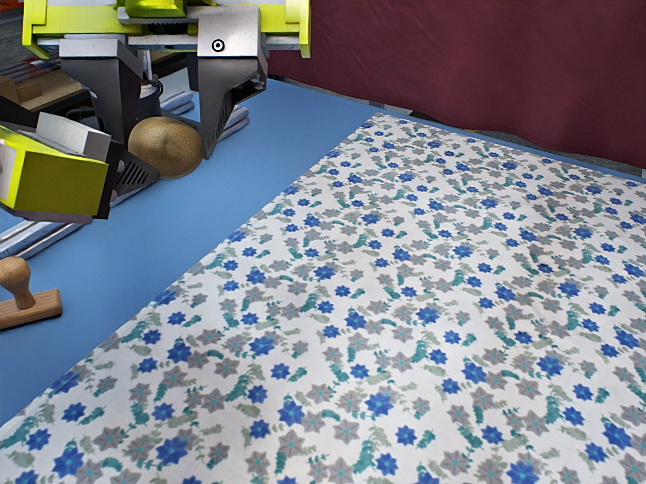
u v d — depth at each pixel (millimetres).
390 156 844
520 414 467
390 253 643
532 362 516
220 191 738
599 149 870
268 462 420
